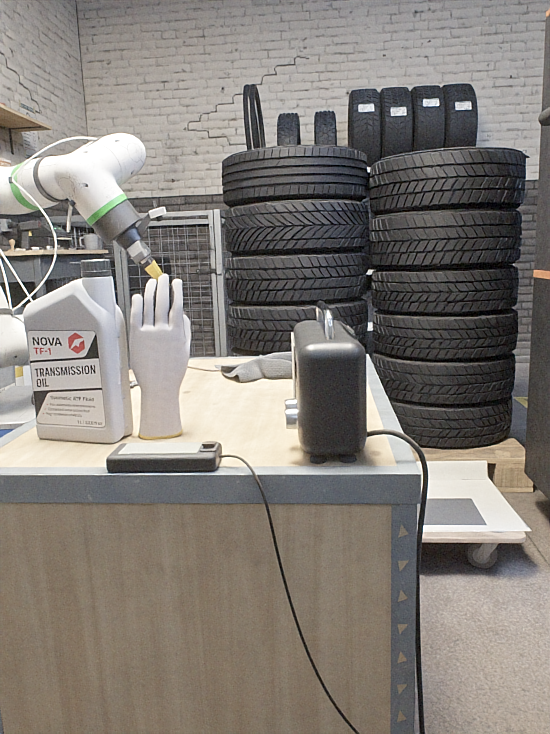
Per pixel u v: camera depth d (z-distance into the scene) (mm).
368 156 3984
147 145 4695
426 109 3861
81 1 4531
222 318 3878
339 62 4461
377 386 1131
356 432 715
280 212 2271
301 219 2259
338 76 4477
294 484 707
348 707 766
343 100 4506
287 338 2353
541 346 1943
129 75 4606
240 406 1025
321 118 4023
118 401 843
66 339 827
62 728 811
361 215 2389
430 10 4339
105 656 782
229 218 2433
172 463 719
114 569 756
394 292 2405
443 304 2291
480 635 1474
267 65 4505
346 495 704
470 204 2211
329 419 711
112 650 780
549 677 1322
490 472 2377
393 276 2392
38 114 3905
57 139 4179
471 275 2268
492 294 2292
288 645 756
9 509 752
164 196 4763
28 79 3773
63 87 4293
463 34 4347
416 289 2323
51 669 794
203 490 719
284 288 2327
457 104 3845
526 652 1406
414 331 2357
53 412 858
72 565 760
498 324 2330
